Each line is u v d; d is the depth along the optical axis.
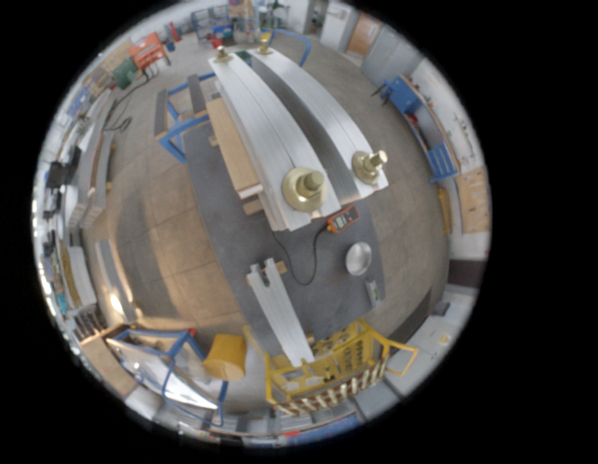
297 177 0.199
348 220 0.554
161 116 0.626
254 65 0.323
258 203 0.550
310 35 1.736
